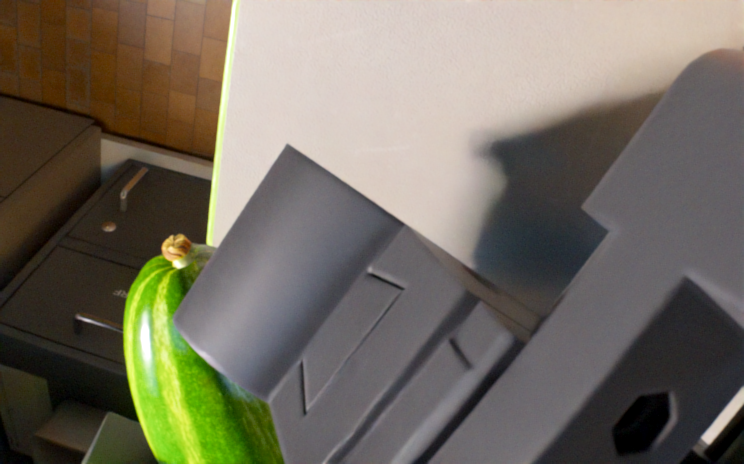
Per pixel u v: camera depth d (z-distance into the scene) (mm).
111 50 1196
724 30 121
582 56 129
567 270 156
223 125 152
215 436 109
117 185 1188
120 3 1143
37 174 1077
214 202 164
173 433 110
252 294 56
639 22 123
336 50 137
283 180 57
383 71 138
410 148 147
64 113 1256
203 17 1135
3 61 1244
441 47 133
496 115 139
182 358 105
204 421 108
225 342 56
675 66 126
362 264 54
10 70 1252
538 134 140
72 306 927
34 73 1248
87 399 895
